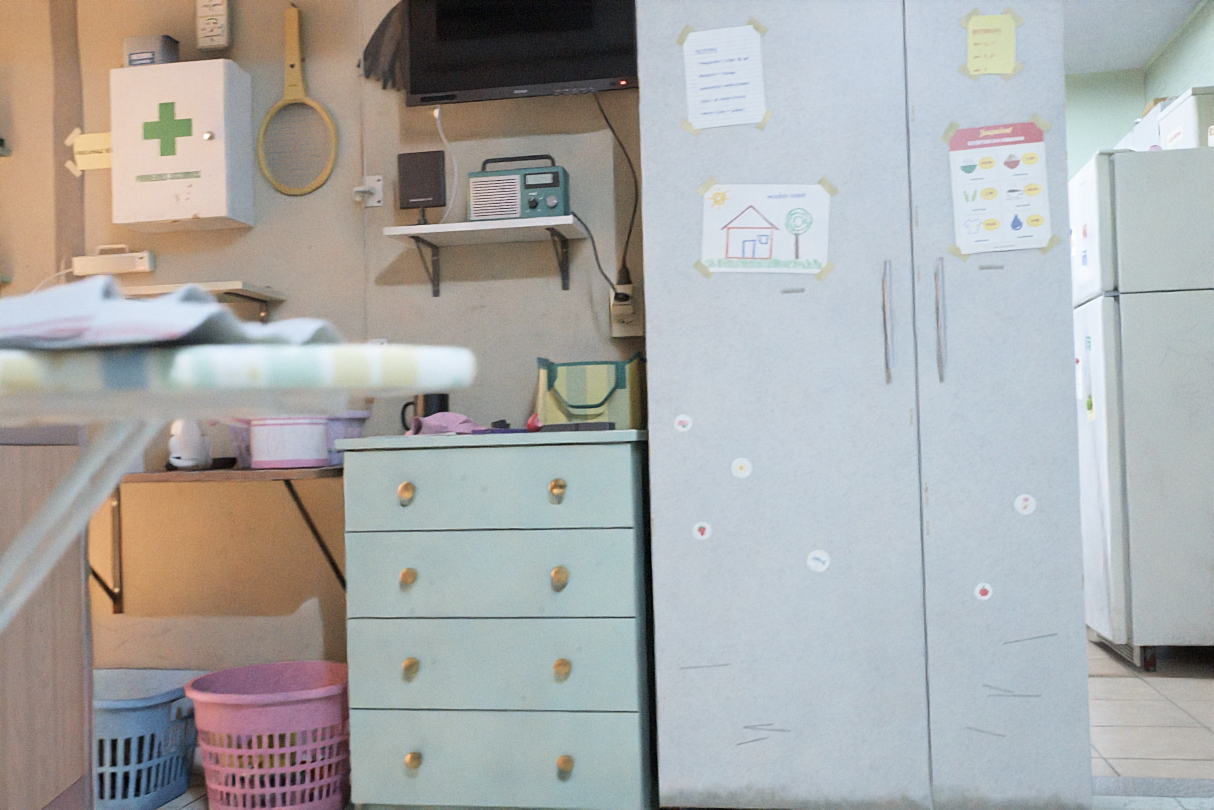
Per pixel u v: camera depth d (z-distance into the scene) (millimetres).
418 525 2431
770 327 2289
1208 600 3818
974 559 2214
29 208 3078
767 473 2285
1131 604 3866
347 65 2932
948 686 2218
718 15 2319
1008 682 2199
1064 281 2196
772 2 2301
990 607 2207
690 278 2319
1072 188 4236
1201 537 3826
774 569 2279
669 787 2305
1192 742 2996
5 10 3103
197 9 2978
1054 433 2193
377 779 2436
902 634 2234
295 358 922
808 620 2266
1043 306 2201
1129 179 3886
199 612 2972
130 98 2879
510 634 2392
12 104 3094
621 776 2346
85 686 2309
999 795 2196
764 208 2294
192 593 2976
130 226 2918
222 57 2991
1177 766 2791
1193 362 3841
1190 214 3851
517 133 2850
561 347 2822
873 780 2238
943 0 2244
